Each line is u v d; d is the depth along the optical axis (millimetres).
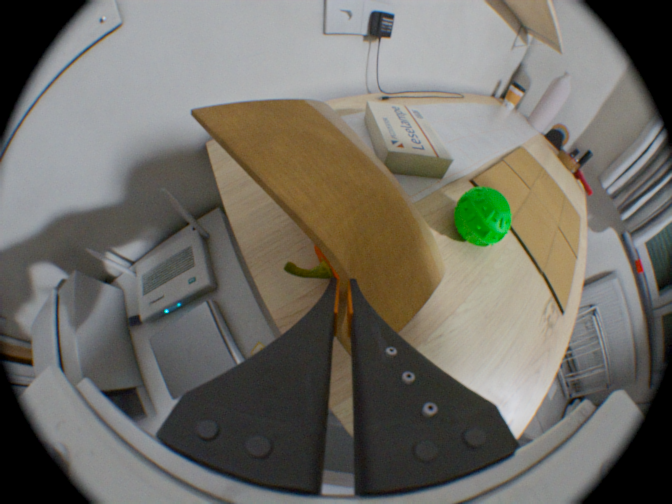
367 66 337
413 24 248
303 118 126
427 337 172
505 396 136
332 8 176
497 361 157
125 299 317
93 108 91
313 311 67
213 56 176
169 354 254
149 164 250
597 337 482
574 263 212
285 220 220
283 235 212
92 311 191
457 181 269
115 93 108
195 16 98
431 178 264
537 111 492
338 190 107
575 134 419
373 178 133
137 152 214
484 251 217
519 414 121
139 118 173
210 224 419
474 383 148
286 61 254
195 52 152
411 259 138
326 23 204
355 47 279
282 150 94
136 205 285
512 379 144
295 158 96
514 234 232
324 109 157
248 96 280
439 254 168
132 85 122
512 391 137
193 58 158
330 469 481
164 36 96
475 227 180
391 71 373
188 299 322
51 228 116
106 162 173
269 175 79
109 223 251
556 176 364
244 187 241
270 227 216
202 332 281
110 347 202
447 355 163
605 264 461
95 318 193
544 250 217
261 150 85
